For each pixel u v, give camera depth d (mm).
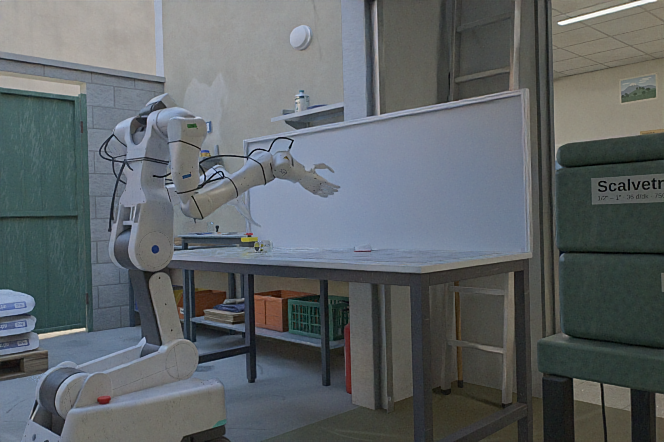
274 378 3567
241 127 4881
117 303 5434
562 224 1068
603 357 982
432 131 2605
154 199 2103
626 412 2799
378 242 2836
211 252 2915
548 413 1032
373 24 2938
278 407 3014
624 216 991
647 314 969
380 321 2953
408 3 3169
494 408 2908
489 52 3218
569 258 1062
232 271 2474
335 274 2054
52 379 1947
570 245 1058
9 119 4868
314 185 2281
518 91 2299
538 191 3035
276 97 4543
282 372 3702
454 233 2539
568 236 1060
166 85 5753
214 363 3985
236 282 4987
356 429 2671
